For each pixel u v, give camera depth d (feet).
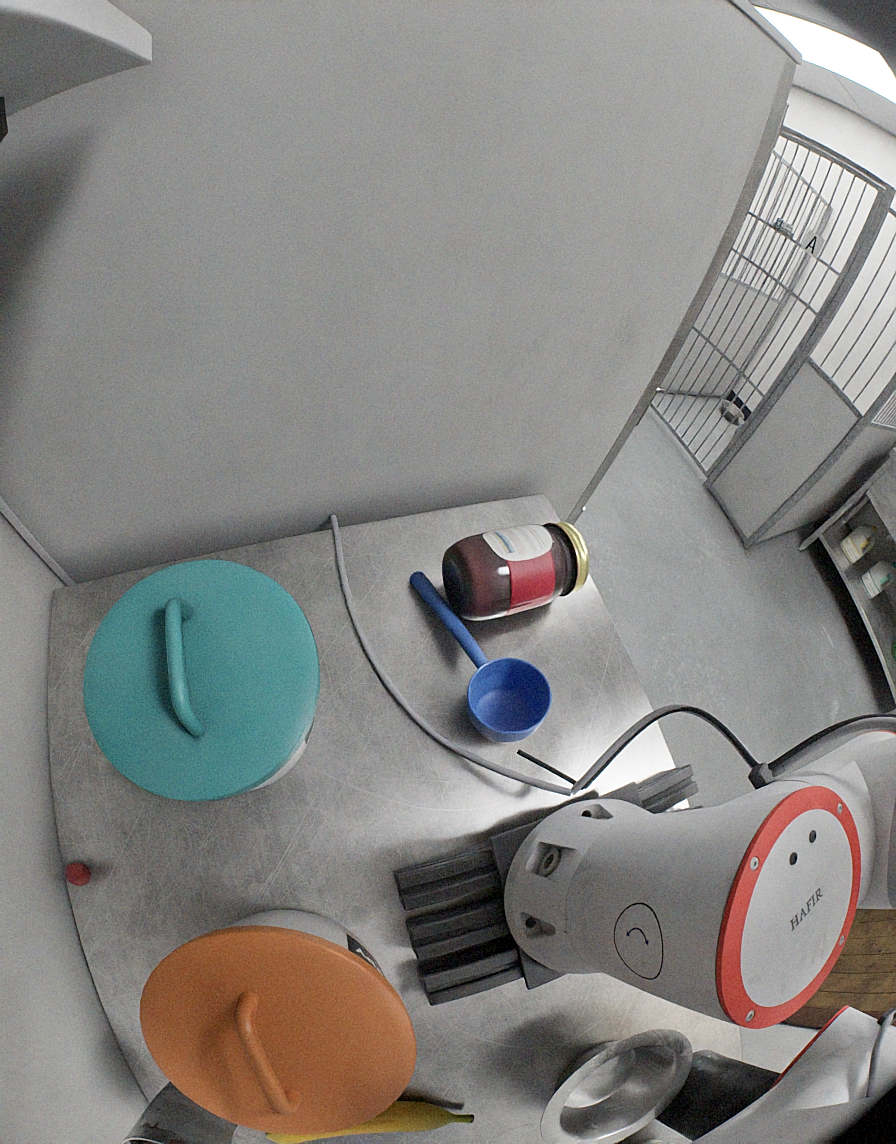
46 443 0.898
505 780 1.142
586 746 1.204
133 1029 0.619
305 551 1.467
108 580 1.339
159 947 0.793
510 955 0.805
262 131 0.489
